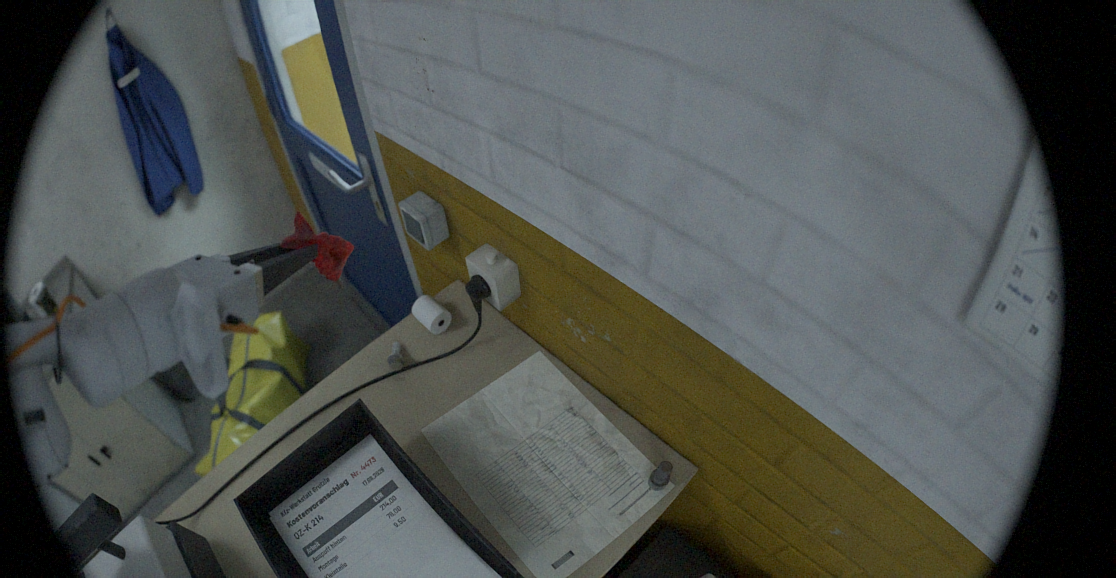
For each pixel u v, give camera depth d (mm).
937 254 247
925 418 316
